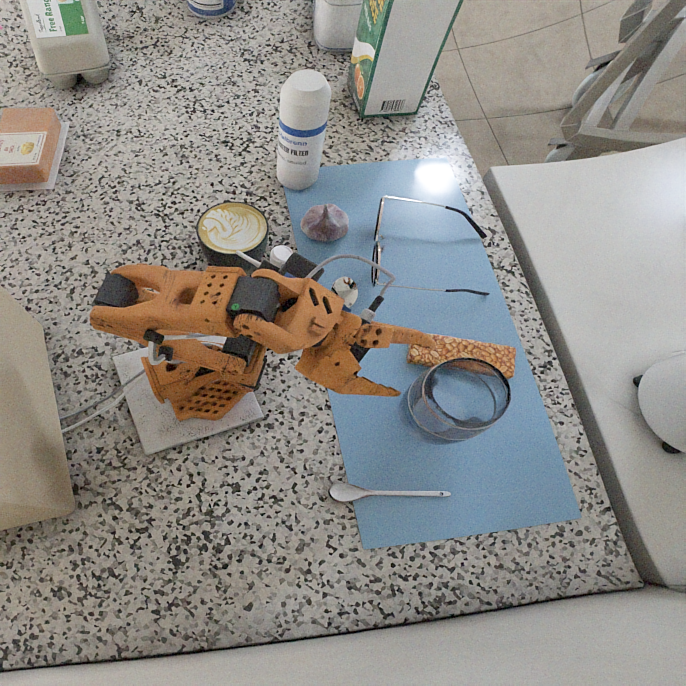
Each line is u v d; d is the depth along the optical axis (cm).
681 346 58.0
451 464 52.7
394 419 54.5
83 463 53.3
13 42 76.9
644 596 46.2
